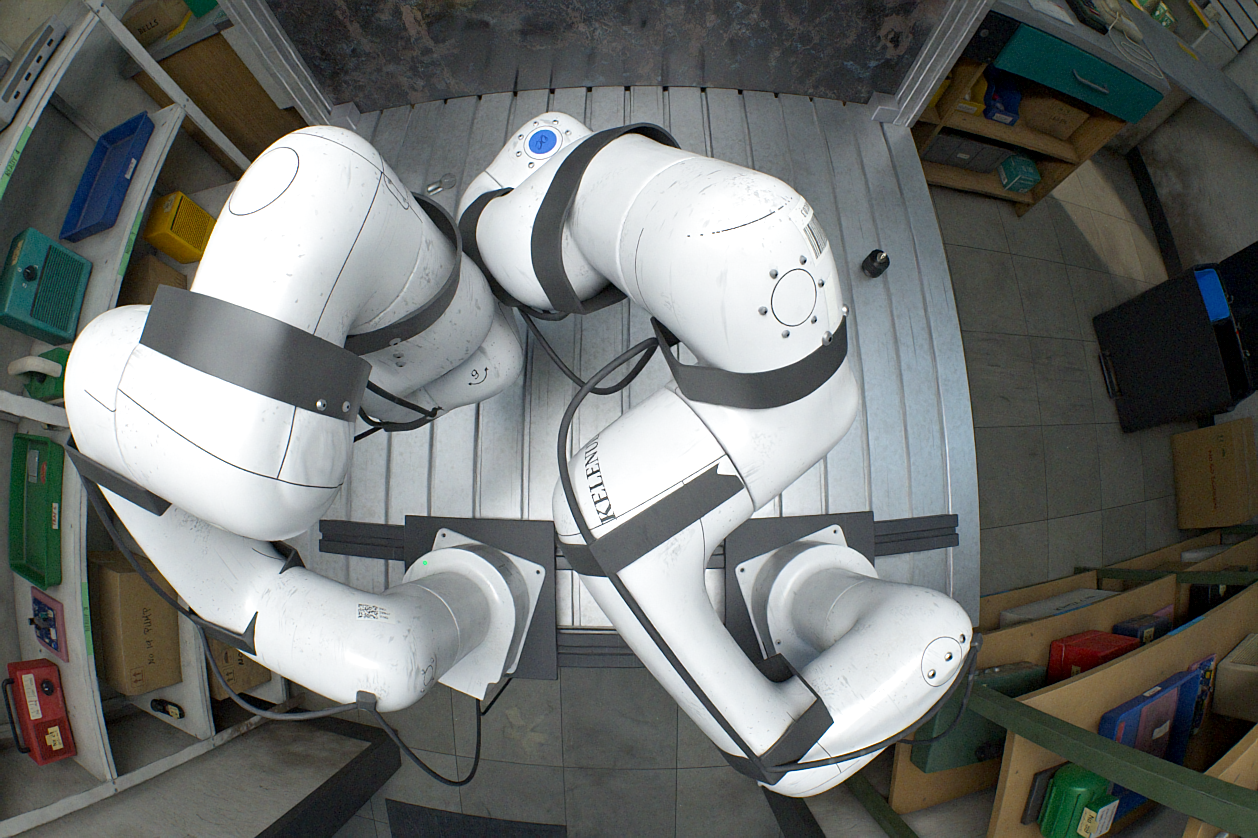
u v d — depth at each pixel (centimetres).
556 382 61.9
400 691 25.5
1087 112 109.7
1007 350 152.2
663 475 22.0
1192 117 124.7
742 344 19.3
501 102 71.2
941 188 165.3
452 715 125.8
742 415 22.5
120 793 45.7
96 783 43.3
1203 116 117.5
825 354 20.5
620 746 125.4
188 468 12.2
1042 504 141.1
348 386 16.7
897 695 24.6
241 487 12.8
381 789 118.6
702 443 22.3
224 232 13.2
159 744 70.9
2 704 34.1
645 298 21.2
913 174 69.9
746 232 17.2
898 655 25.8
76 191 63.7
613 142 25.4
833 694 25.8
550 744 125.0
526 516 59.7
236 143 119.0
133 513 17.1
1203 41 89.8
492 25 57.9
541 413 61.1
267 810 66.4
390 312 20.8
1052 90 110.3
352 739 111.8
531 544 53.4
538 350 62.7
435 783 120.4
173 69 81.3
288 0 45.0
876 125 71.8
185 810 53.2
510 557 52.6
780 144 70.1
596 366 62.4
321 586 27.9
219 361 12.6
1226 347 103.7
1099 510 140.5
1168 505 140.5
